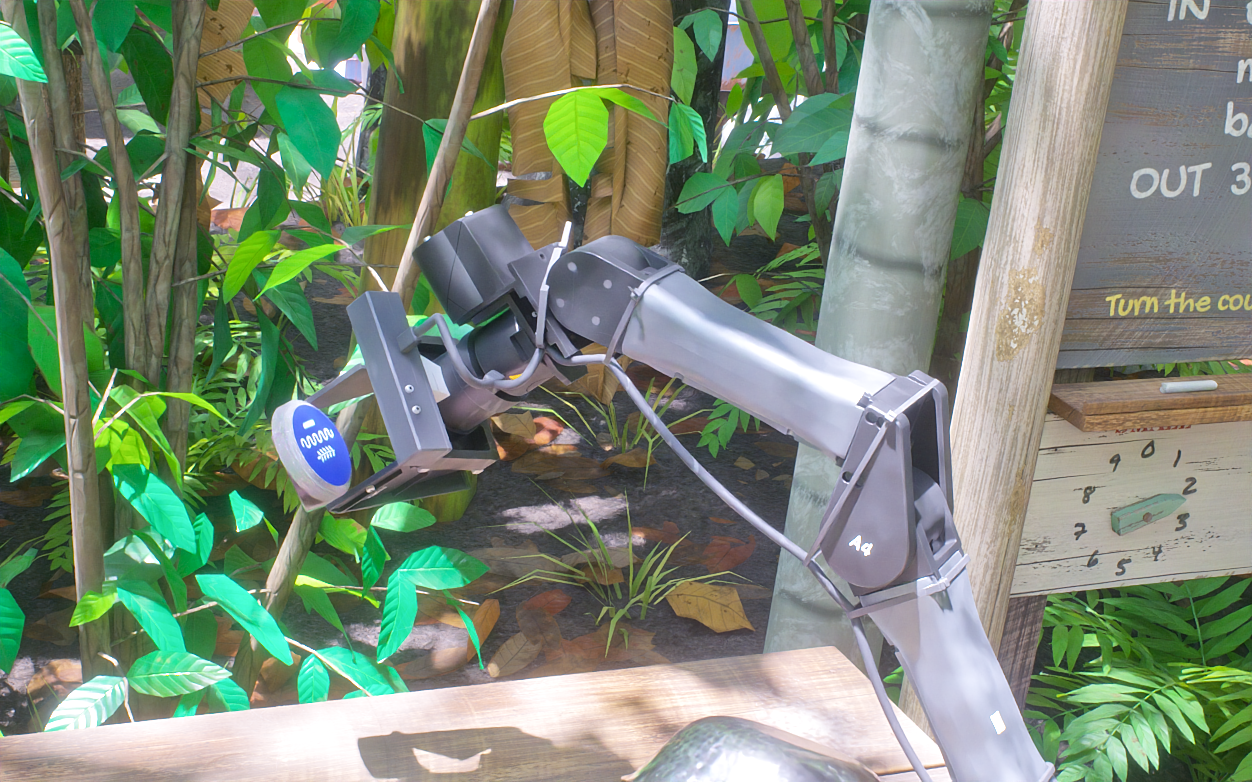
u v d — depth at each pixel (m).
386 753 1.828
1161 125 2.058
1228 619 3.167
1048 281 1.999
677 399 3.891
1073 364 2.122
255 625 2.351
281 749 1.815
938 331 3.365
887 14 2.457
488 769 1.824
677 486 3.590
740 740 1.640
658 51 2.940
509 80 2.904
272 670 2.998
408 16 3.204
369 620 3.172
